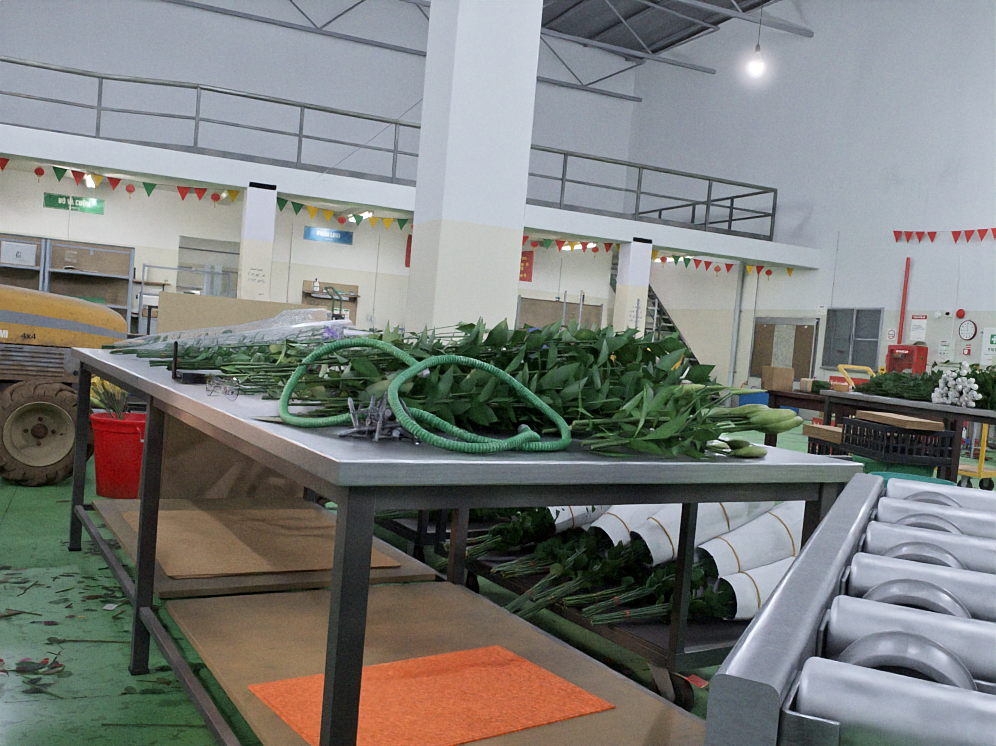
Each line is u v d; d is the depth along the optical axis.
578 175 23.132
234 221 16.248
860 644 0.722
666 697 2.427
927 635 0.732
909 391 5.704
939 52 14.876
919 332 14.923
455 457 1.310
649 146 22.714
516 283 5.474
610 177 23.491
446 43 5.336
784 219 18.047
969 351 14.024
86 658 2.522
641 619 2.615
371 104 20.938
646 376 1.845
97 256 12.731
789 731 0.605
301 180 13.259
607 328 2.052
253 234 13.060
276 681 1.944
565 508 3.183
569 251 18.873
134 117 19.035
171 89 19.267
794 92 17.989
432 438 1.356
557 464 1.367
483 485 1.348
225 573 2.711
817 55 17.458
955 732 0.577
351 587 1.246
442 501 1.315
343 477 1.194
